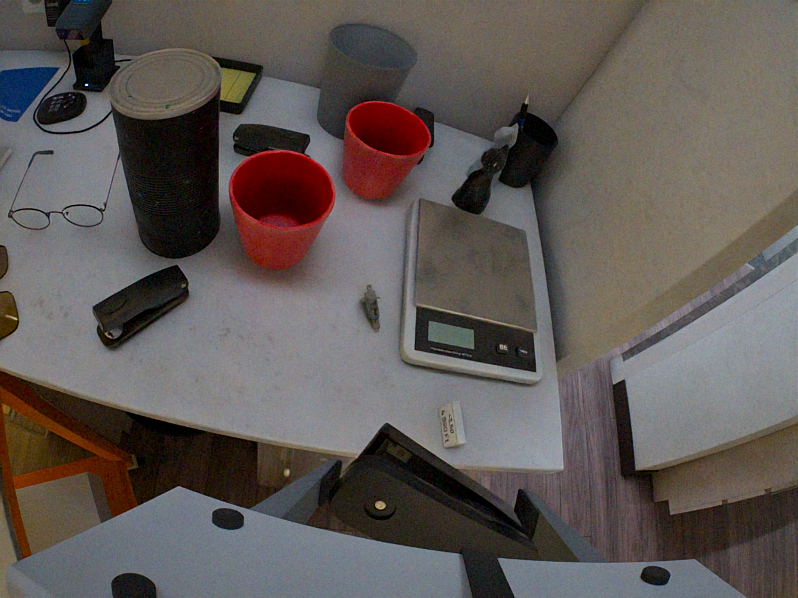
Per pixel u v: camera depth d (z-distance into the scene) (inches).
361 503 5.94
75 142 17.43
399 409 17.35
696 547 59.74
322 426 15.97
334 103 21.34
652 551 56.71
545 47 21.68
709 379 49.83
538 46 21.69
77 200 16.21
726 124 12.81
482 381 19.28
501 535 6.08
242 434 14.82
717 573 58.46
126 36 20.33
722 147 13.04
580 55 21.75
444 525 6.03
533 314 20.80
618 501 59.14
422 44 22.37
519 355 19.50
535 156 24.10
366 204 21.78
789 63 9.45
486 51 22.44
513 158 24.70
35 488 25.65
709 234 13.54
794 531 71.41
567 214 23.62
